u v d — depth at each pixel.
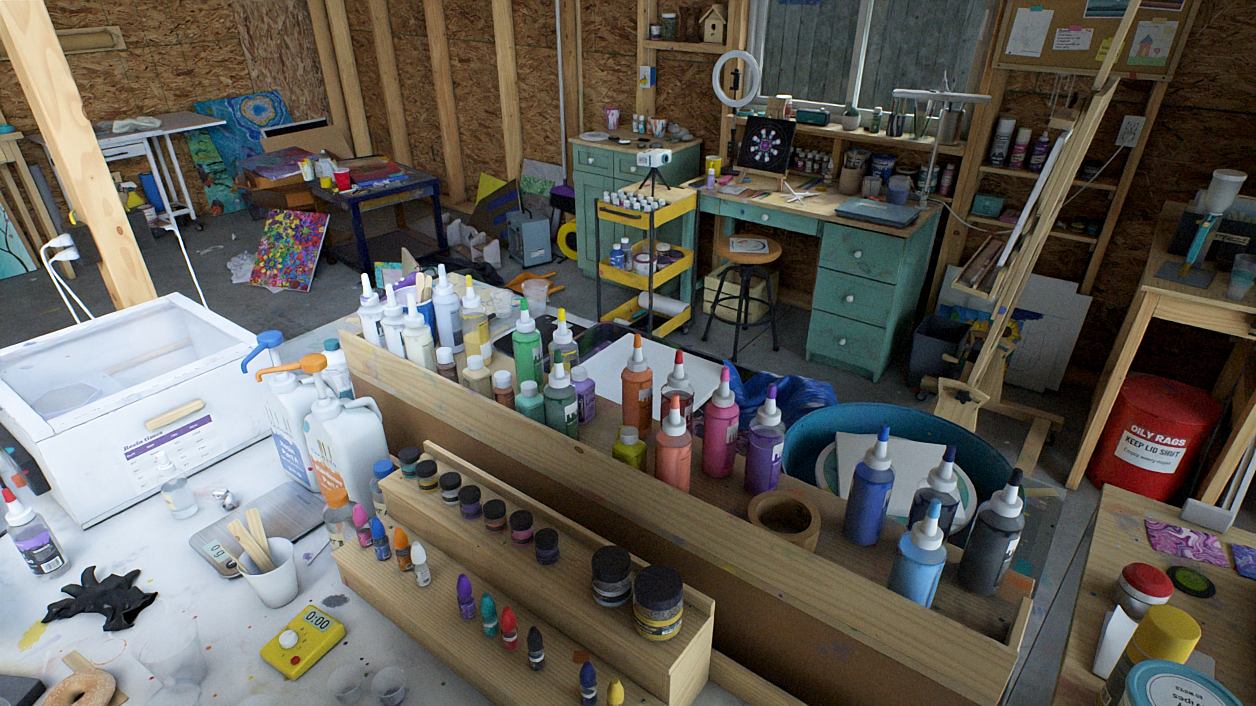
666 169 3.707
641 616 0.850
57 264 4.567
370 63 5.588
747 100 3.392
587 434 1.197
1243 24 2.514
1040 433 2.734
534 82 4.637
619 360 1.627
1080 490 2.620
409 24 5.130
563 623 0.953
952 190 3.341
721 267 3.919
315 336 1.902
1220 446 2.543
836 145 3.448
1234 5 2.508
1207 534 1.148
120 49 4.658
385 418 1.400
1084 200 3.032
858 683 0.889
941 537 0.787
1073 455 2.801
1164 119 2.757
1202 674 0.737
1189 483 2.651
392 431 1.405
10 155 3.945
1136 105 2.791
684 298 3.762
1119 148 2.698
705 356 1.705
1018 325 3.164
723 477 1.098
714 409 1.042
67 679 0.956
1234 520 2.479
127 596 1.091
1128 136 2.698
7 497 1.068
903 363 3.428
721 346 3.583
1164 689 0.724
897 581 0.827
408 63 5.314
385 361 1.299
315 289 4.211
